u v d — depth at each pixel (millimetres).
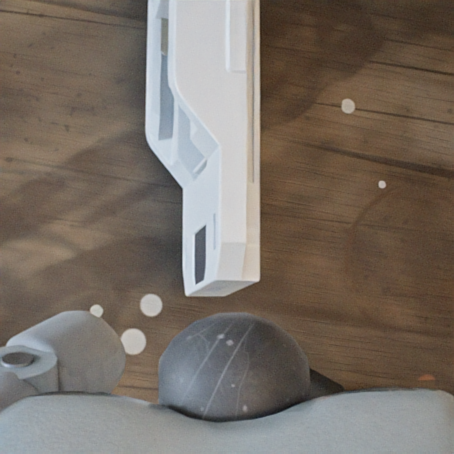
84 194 427
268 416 105
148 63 434
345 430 101
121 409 104
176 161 416
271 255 443
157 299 429
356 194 455
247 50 371
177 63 358
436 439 100
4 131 422
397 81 466
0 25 427
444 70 473
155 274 430
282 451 99
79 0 436
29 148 424
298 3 460
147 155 435
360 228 454
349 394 107
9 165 421
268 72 452
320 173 452
